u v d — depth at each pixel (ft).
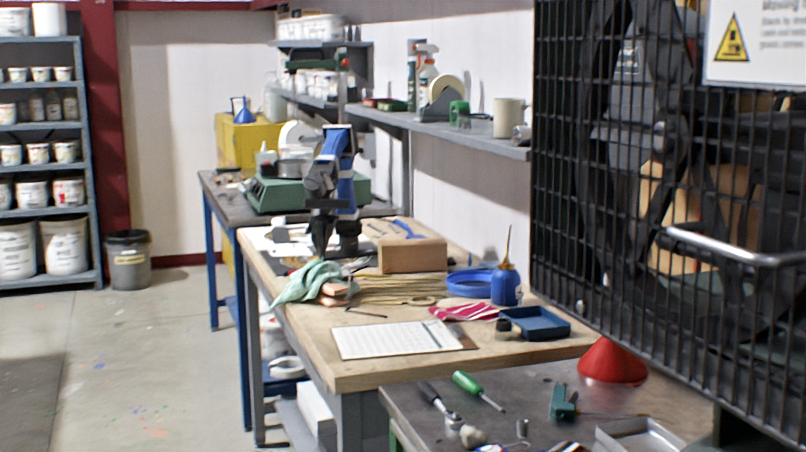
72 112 18.395
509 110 6.756
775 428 1.852
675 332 2.343
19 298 18.280
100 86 18.584
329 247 9.776
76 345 15.354
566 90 2.860
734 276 2.116
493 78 8.647
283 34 16.364
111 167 19.024
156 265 20.616
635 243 2.301
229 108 20.414
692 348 2.101
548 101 2.714
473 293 7.750
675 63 2.319
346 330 6.903
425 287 8.116
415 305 7.540
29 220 18.699
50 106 18.242
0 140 19.009
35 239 19.654
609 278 2.648
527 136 6.312
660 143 2.247
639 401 5.504
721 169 5.293
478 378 5.914
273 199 11.287
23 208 18.161
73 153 18.244
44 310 17.423
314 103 13.121
